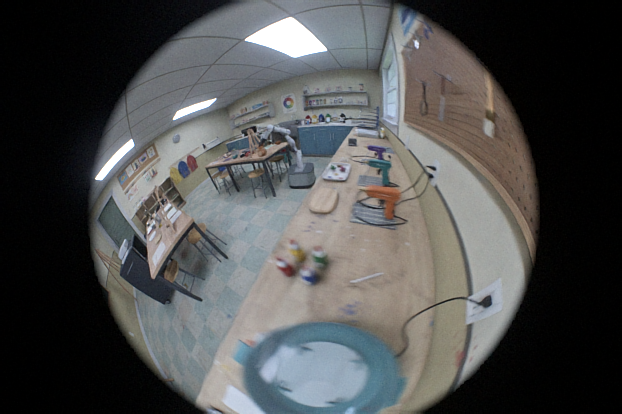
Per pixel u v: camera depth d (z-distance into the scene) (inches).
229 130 153.65
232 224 72.69
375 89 76.79
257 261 53.32
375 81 70.48
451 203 11.17
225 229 70.15
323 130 108.39
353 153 42.40
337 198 24.14
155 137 50.52
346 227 19.68
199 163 125.11
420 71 8.98
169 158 80.20
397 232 17.55
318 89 91.25
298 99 108.21
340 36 20.55
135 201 44.48
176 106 36.49
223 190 109.83
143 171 49.04
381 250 15.98
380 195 17.14
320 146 121.75
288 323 10.79
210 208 90.45
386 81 48.61
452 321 4.62
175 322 23.47
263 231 66.04
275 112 126.01
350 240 17.92
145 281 18.63
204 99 60.12
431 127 13.58
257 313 11.57
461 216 8.80
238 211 81.40
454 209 10.40
